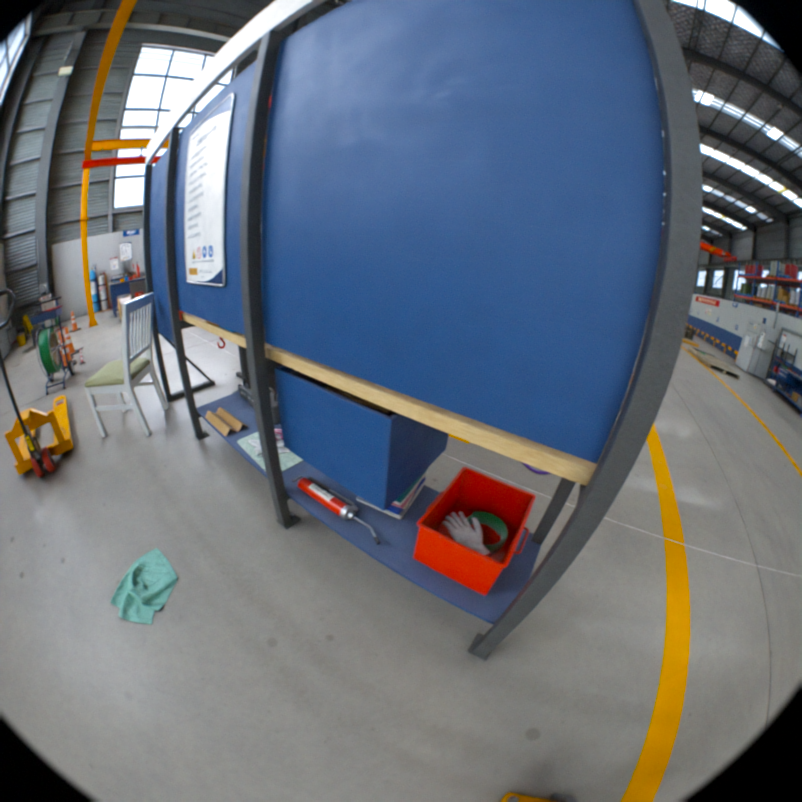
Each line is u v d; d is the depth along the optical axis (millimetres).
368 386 759
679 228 237
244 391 1916
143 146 3926
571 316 413
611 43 178
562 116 301
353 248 622
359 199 572
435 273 531
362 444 838
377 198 547
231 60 596
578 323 409
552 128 320
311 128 577
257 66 542
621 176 290
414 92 414
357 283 645
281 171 679
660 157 237
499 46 289
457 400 586
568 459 508
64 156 3578
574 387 441
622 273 343
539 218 392
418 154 465
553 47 241
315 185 628
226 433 1544
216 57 639
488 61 315
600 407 421
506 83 321
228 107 730
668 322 286
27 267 3982
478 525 978
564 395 455
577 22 185
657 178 255
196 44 4671
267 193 737
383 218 555
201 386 2454
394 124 465
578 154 315
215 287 1084
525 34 251
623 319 363
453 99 384
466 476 1130
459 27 300
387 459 796
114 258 6382
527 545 1004
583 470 487
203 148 894
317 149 589
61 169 3711
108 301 6620
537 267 422
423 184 483
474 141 400
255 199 743
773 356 4254
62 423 1503
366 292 638
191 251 1152
